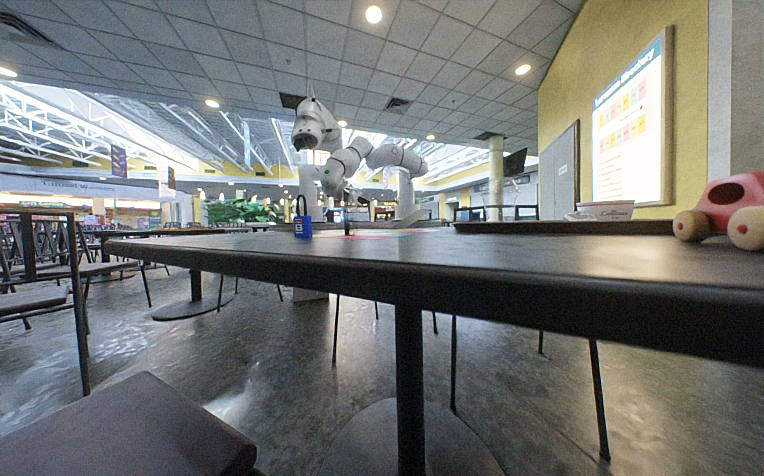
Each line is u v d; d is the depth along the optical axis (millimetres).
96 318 1612
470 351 1099
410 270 125
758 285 72
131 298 2052
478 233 386
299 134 440
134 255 346
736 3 1122
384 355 1082
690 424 688
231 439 271
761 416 710
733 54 1132
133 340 1284
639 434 661
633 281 84
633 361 994
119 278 2829
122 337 1322
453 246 201
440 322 1420
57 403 831
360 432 667
